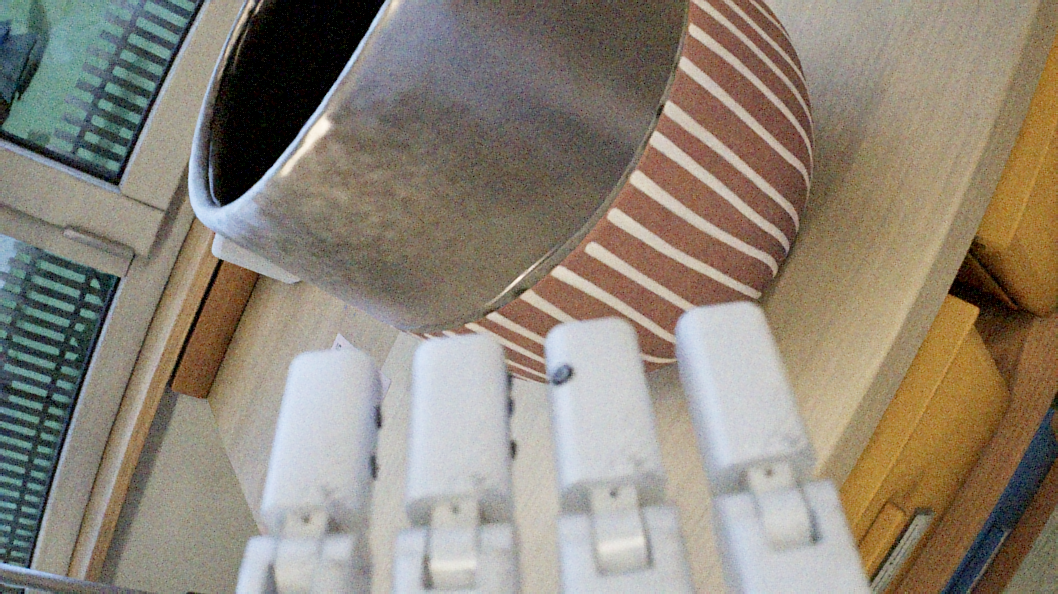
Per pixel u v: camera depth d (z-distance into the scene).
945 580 0.582
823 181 0.324
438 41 0.179
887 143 0.304
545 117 0.198
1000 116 0.271
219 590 0.931
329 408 0.103
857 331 0.290
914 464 0.468
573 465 0.093
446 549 0.086
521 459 0.409
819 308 0.307
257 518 0.623
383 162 0.192
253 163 0.298
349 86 0.178
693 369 0.103
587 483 0.091
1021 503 0.771
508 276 0.228
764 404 0.095
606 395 0.100
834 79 0.335
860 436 0.295
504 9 0.184
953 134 0.281
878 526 0.458
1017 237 0.430
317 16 0.324
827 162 0.325
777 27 0.262
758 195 0.244
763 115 0.240
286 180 0.193
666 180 0.223
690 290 0.250
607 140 0.209
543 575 0.370
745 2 0.247
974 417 0.519
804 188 0.270
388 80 0.179
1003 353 0.607
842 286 0.302
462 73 0.185
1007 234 0.416
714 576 0.301
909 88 0.303
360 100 0.180
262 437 0.661
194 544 0.886
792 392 0.098
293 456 0.098
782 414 0.094
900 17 0.316
